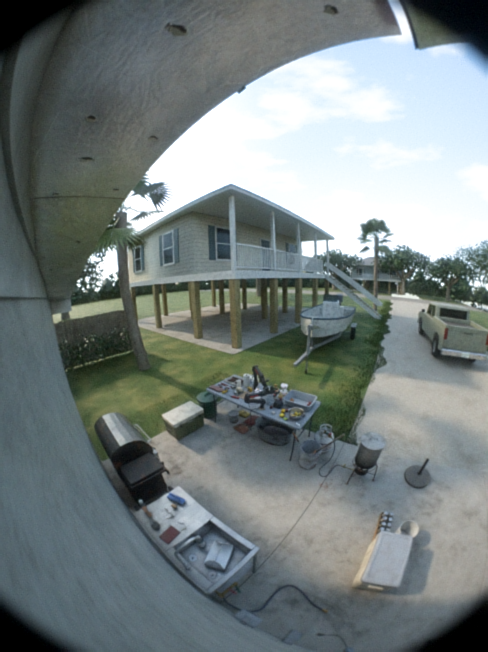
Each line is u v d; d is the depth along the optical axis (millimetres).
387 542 953
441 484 1507
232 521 1807
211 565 859
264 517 1847
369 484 2031
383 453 2509
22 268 257
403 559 688
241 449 3075
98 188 389
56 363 966
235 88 188
